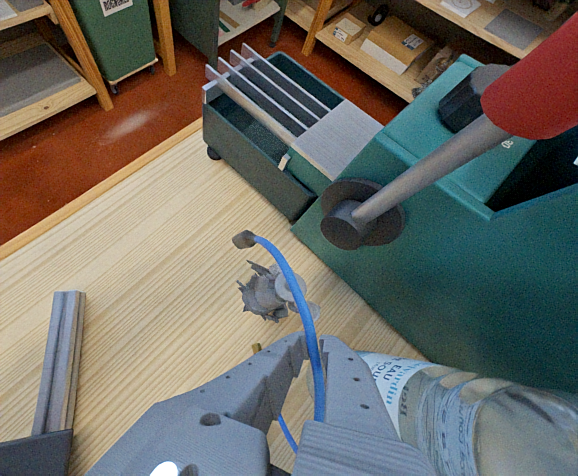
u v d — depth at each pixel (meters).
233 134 0.241
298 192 0.225
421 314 0.198
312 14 1.691
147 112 1.465
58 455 0.173
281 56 0.282
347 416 0.057
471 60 0.161
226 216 0.276
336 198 0.177
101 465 0.051
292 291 0.102
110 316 0.230
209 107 0.242
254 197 0.287
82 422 0.201
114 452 0.053
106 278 0.242
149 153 0.296
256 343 0.222
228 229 0.270
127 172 0.285
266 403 0.077
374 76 1.538
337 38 1.622
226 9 1.506
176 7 1.405
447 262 0.151
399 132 0.136
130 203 0.271
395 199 0.124
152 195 0.277
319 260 0.267
